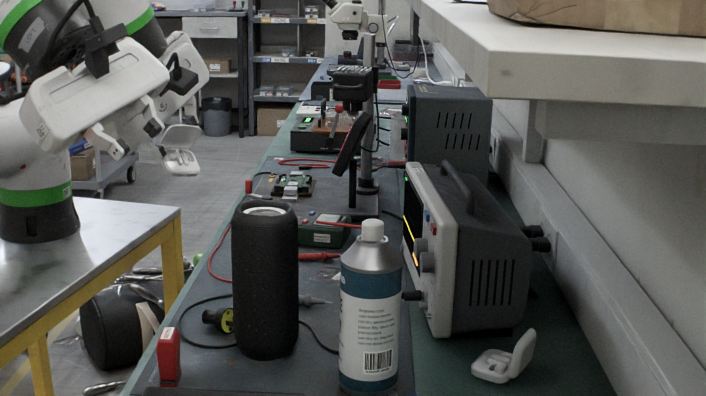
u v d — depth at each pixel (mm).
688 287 752
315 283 1102
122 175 4479
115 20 957
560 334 962
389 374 803
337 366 872
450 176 1051
